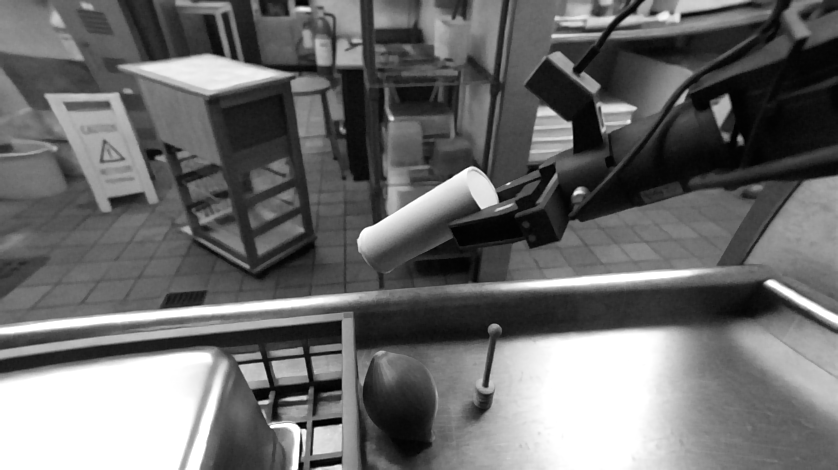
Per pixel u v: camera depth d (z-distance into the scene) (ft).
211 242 6.953
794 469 1.358
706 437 1.399
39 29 9.841
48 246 7.411
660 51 9.526
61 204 8.579
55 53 10.063
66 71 10.239
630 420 1.432
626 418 1.438
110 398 0.900
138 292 6.426
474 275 6.463
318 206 8.597
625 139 0.937
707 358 1.653
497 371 1.588
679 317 1.829
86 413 0.876
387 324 1.681
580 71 0.972
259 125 5.756
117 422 0.856
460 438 1.373
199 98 5.086
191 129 5.548
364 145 9.075
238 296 6.343
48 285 6.584
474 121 6.161
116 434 0.837
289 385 1.489
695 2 8.150
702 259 7.104
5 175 8.416
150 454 0.802
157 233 7.749
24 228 7.867
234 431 0.942
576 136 0.991
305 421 1.396
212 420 0.869
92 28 8.720
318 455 1.304
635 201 0.963
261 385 1.486
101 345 1.279
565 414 1.446
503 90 4.865
